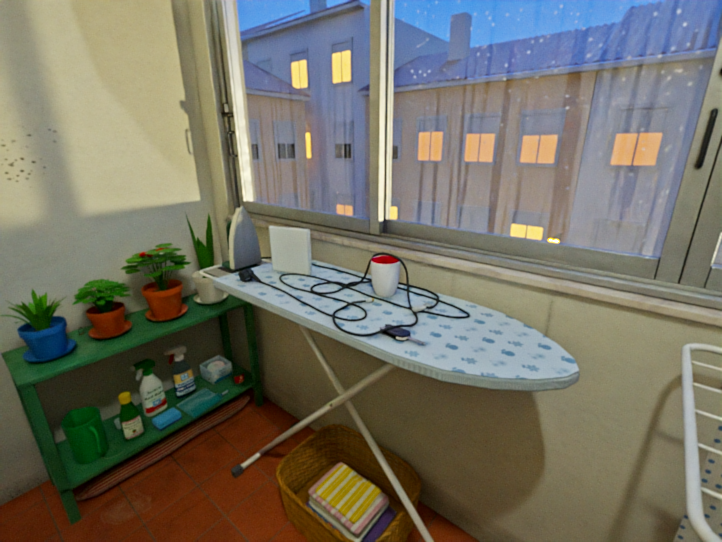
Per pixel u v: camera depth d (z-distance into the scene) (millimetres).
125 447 1423
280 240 1190
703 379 739
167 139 1558
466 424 1148
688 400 530
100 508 1352
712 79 684
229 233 1334
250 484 1446
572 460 958
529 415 1003
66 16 1236
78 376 1478
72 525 1291
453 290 1055
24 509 1349
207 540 1241
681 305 740
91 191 1388
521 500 1090
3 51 1140
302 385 1693
